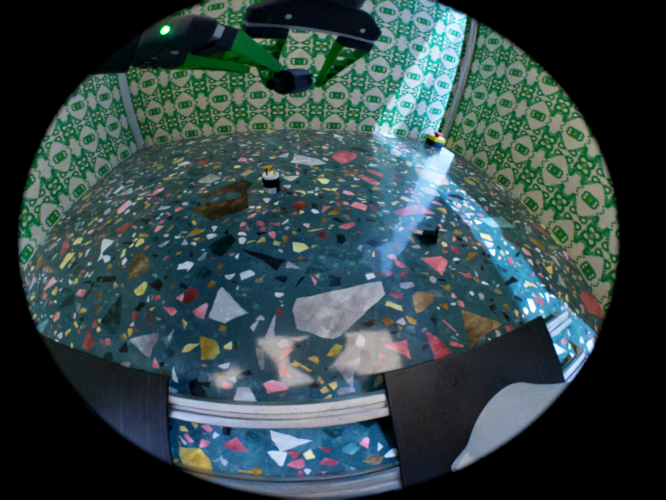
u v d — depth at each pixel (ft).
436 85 2.183
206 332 0.706
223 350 0.662
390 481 0.246
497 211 1.527
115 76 1.257
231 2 0.951
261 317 0.784
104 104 1.349
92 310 0.648
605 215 0.705
